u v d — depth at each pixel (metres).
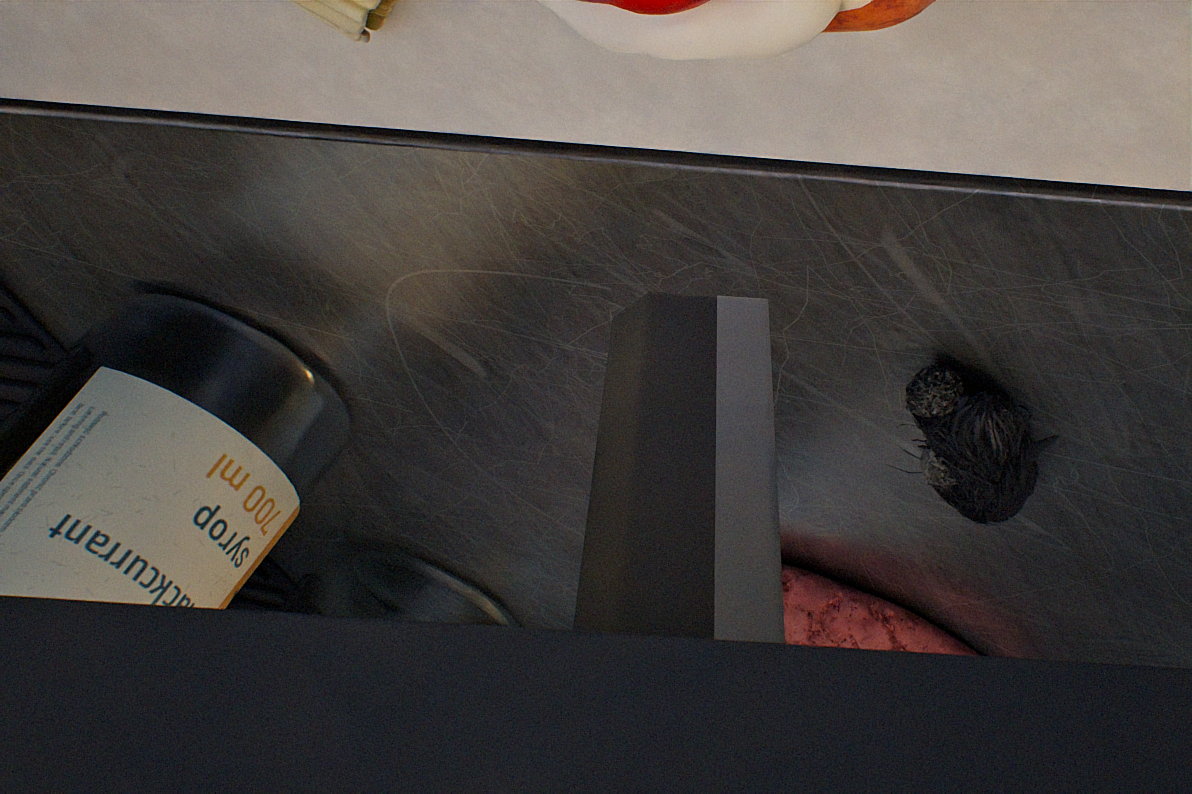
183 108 0.500
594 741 0.080
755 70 0.401
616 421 0.130
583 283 0.514
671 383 0.133
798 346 0.497
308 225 0.547
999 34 0.365
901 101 0.390
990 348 0.465
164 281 0.609
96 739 0.078
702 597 0.109
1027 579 0.541
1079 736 0.082
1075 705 0.084
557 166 0.478
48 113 0.558
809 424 0.524
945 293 0.456
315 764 0.077
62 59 0.505
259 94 0.481
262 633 0.084
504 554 0.665
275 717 0.080
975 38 0.369
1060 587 0.537
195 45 0.476
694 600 0.108
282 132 0.517
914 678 0.084
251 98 0.484
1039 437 0.486
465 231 0.517
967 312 0.458
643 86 0.419
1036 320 0.450
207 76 0.484
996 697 0.084
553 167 0.479
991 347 0.465
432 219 0.519
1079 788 0.079
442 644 0.084
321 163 0.520
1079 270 0.430
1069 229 0.421
